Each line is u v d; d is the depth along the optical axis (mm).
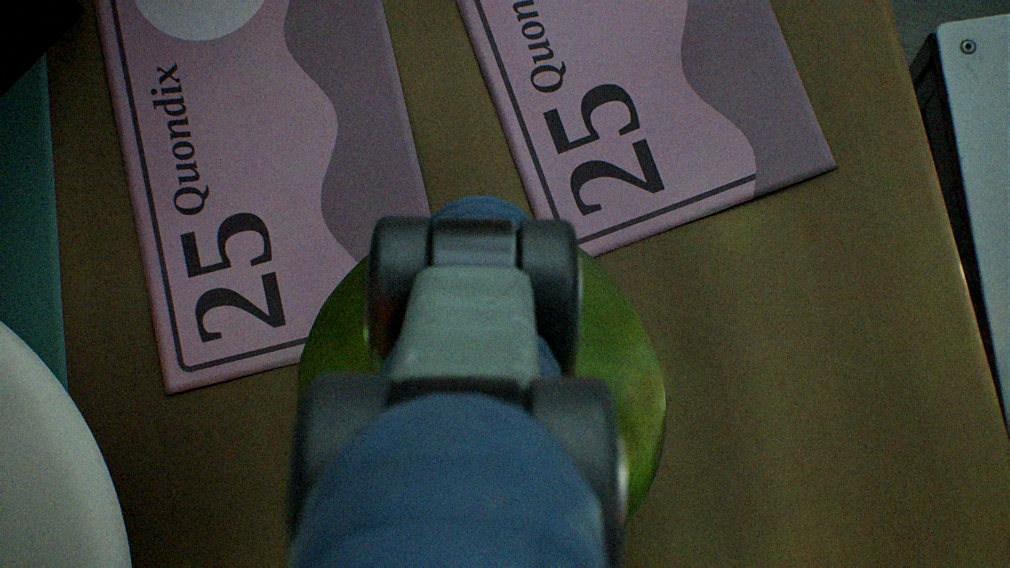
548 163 296
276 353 293
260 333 294
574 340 110
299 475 69
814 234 289
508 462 62
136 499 290
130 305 298
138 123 305
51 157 305
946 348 282
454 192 296
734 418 283
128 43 308
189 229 299
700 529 279
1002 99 881
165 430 292
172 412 293
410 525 54
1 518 216
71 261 301
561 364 111
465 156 298
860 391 282
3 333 258
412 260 109
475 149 298
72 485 247
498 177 296
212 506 288
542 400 72
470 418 64
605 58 299
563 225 113
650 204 292
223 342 294
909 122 291
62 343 297
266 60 305
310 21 306
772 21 297
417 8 305
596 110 297
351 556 53
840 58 295
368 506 57
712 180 292
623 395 223
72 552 239
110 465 292
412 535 53
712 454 282
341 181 298
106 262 300
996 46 887
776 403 283
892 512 277
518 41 301
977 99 882
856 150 291
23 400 249
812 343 284
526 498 58
